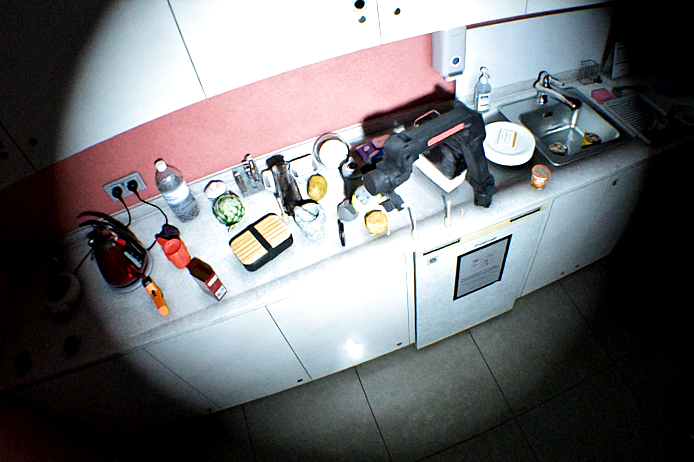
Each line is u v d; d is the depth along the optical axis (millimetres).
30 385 1267
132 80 939
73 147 1000
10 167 955
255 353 1566
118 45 861
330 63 1448
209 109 1420
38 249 1538
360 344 1793
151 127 1384
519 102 1760
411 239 1374
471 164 1232
